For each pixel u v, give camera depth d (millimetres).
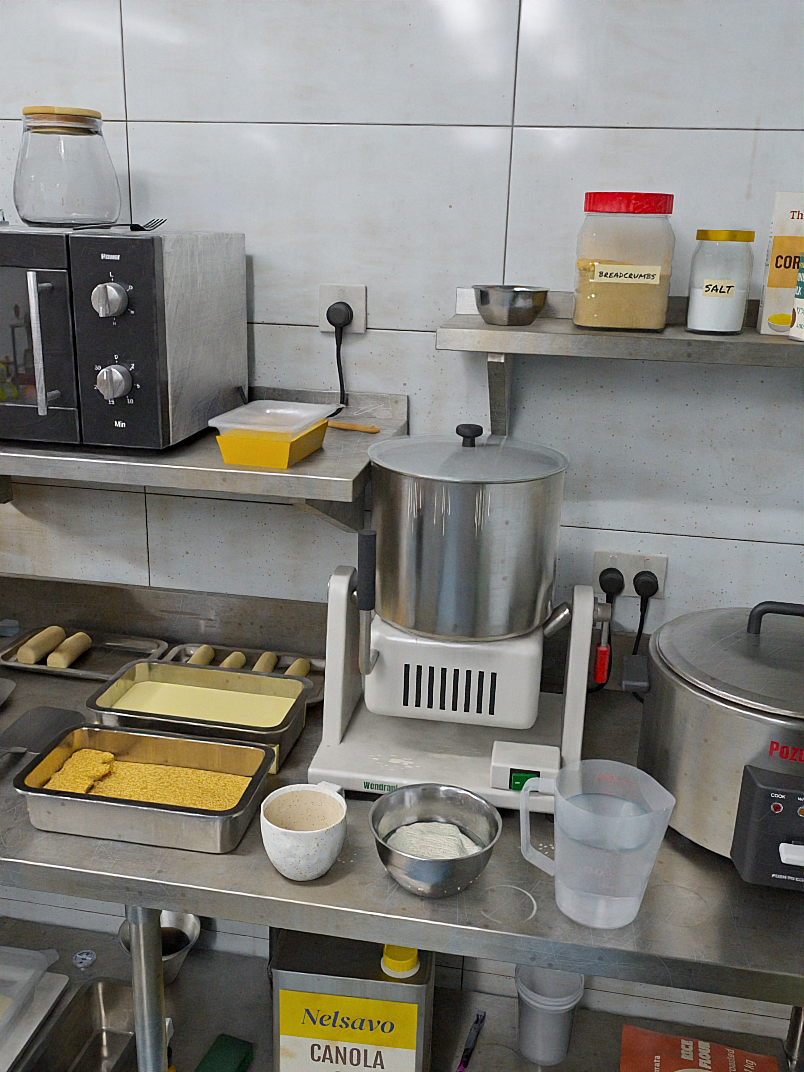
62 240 1210
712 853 1220
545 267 1485
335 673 1344
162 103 1517
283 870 1131
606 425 1538
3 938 1964
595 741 1476
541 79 1411
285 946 1485
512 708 1266
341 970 1441
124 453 1308
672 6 1355
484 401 1562
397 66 1440
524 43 1401
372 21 1429
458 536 1184
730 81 1369
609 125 1413
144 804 1172
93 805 1192
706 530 1558
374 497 1260
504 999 1847
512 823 1268
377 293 1542
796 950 1059
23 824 1237
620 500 1568
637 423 1528
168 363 1266
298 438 1263
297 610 1702
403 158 1476
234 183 1532
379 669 1281
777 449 1502
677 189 1421
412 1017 1428
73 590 1772
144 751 1335
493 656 1249
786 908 1124
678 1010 1828
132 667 1506
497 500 1172
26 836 1213
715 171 1405
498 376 1380
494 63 1416
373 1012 1433
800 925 1098
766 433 1498
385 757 1331
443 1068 1693
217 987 1855
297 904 1112
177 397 1301
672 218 1434
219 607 1728
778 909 1122
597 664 1326
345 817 1136
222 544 1718
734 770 1145
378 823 1169
